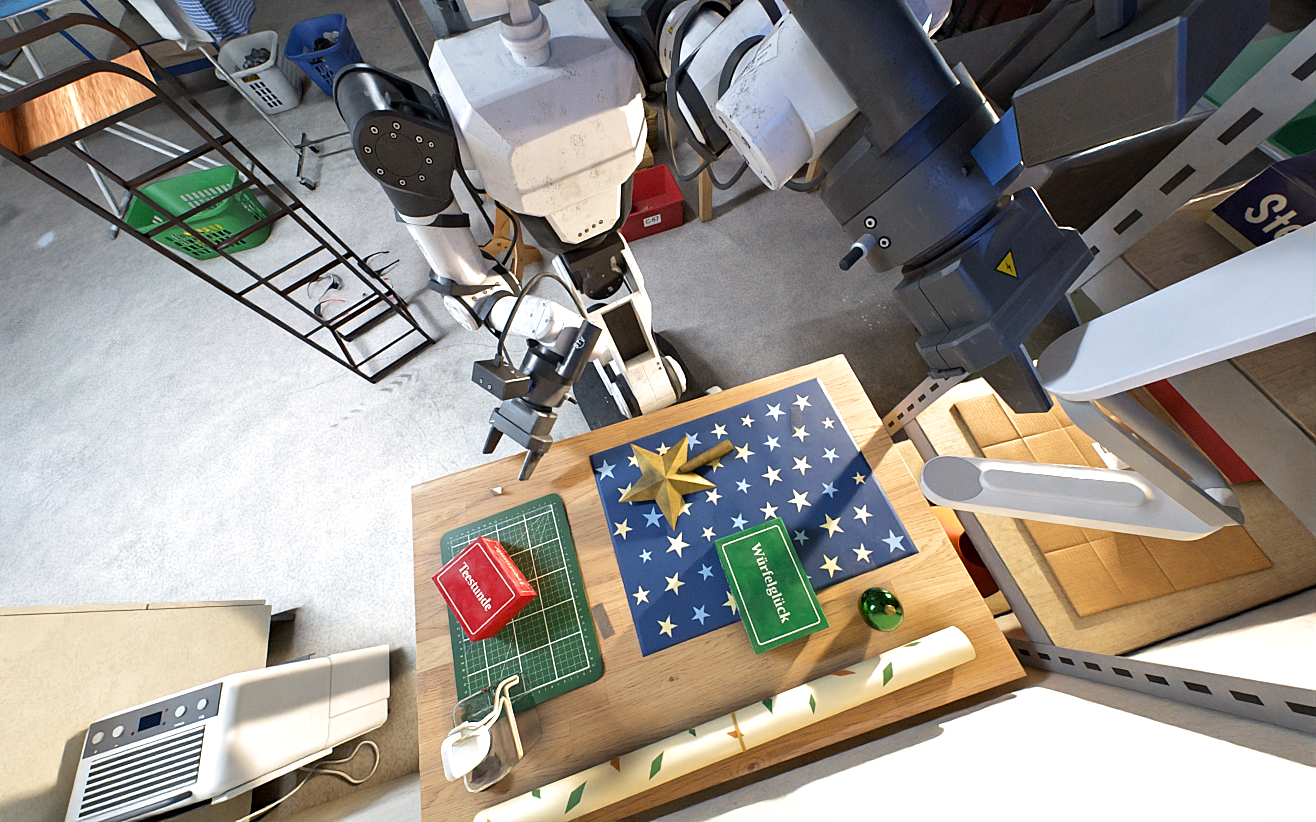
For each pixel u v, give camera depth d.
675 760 0.497
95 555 1.604
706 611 0.595
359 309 1.857
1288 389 0.293
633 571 0.626
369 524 1.566
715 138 0.428
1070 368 0.237
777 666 0.561
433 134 0.508
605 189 0.642
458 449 1.665
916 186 0.211
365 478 1.646
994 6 2.357
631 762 0.505
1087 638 0.548
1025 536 0.604
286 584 1.499
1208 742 0.353
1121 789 0.334
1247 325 0.178
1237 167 1.937
